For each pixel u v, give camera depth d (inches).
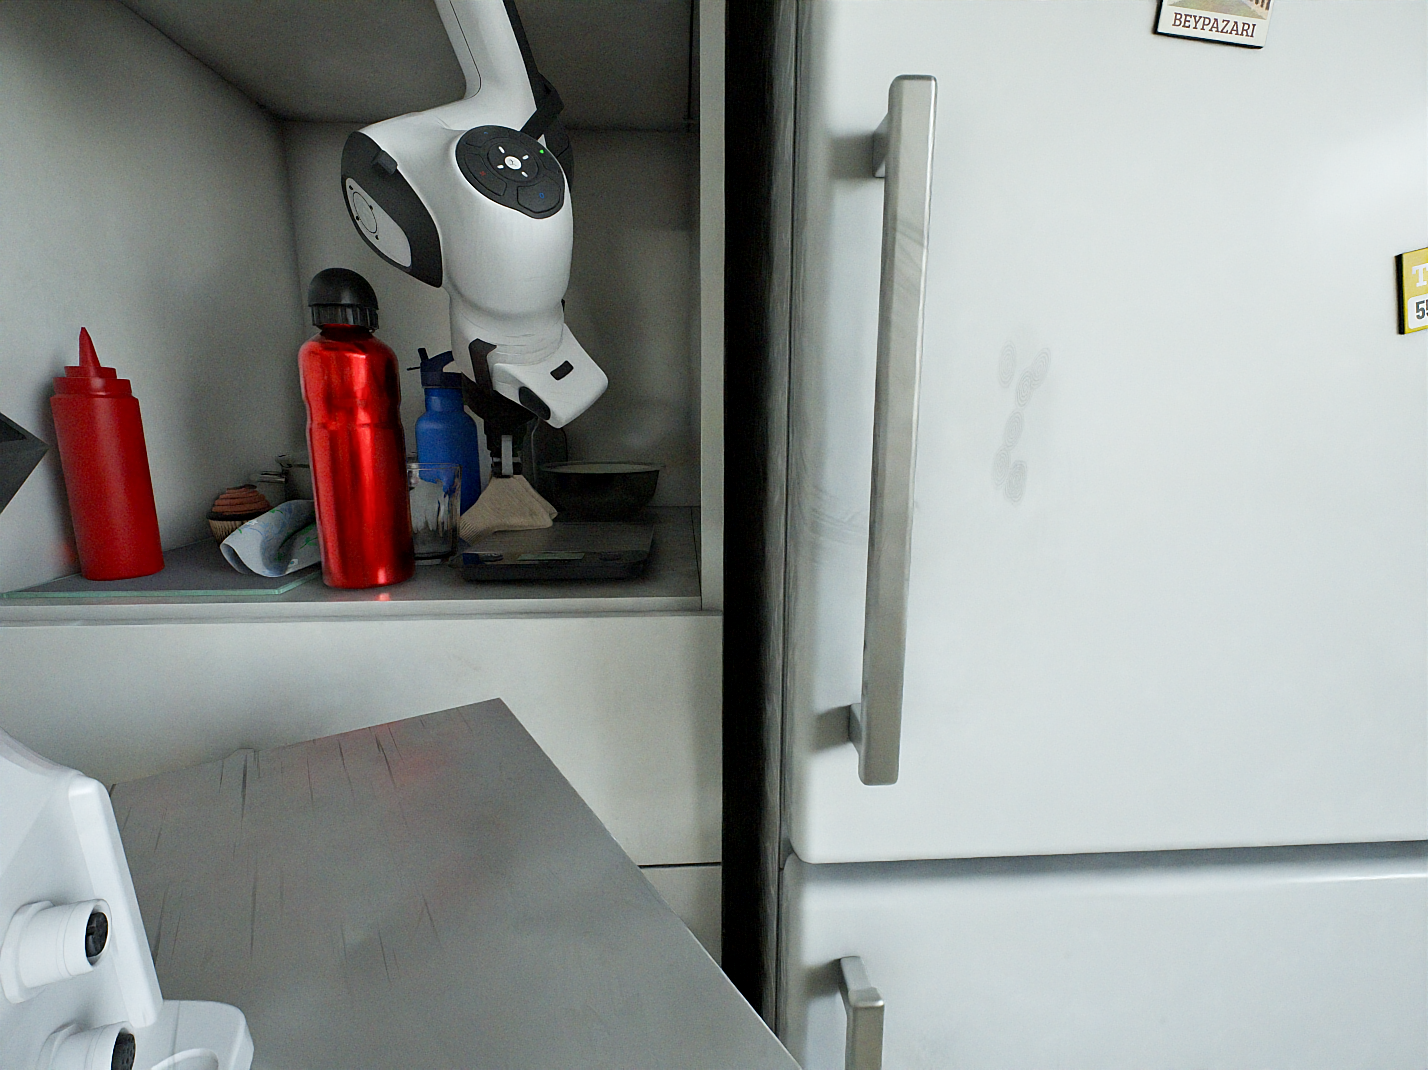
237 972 8.04
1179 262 14.72
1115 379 15.12
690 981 7.94
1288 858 18.58
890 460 13.40
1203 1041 18.84
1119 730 16.81
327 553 21.78
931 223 14.24
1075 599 16.07
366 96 33.75
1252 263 14.82
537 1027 7.34
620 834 21.93
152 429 27.46
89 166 24.63
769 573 21.07
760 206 22.52
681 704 21.20
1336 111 14.32
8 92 21.67
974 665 16.23
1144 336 14.98
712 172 19.05
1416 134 14.52
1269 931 18.26
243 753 20.29
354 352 20.70
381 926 8.77
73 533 23.85
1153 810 17.31
